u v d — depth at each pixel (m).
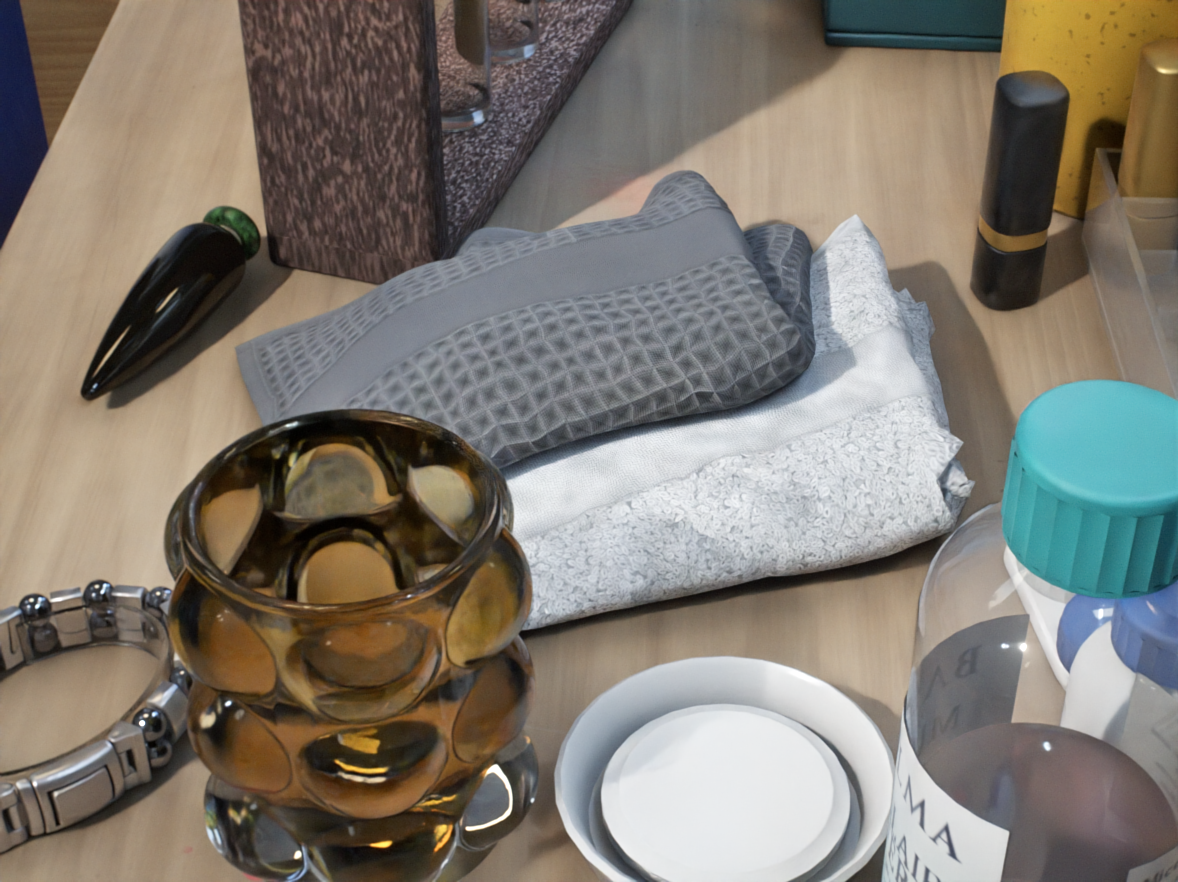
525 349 0.531
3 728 0.496
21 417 0.585
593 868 0.457
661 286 0.550
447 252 0.638
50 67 1.768
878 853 0.480
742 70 0.756
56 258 0.644
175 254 0.608
